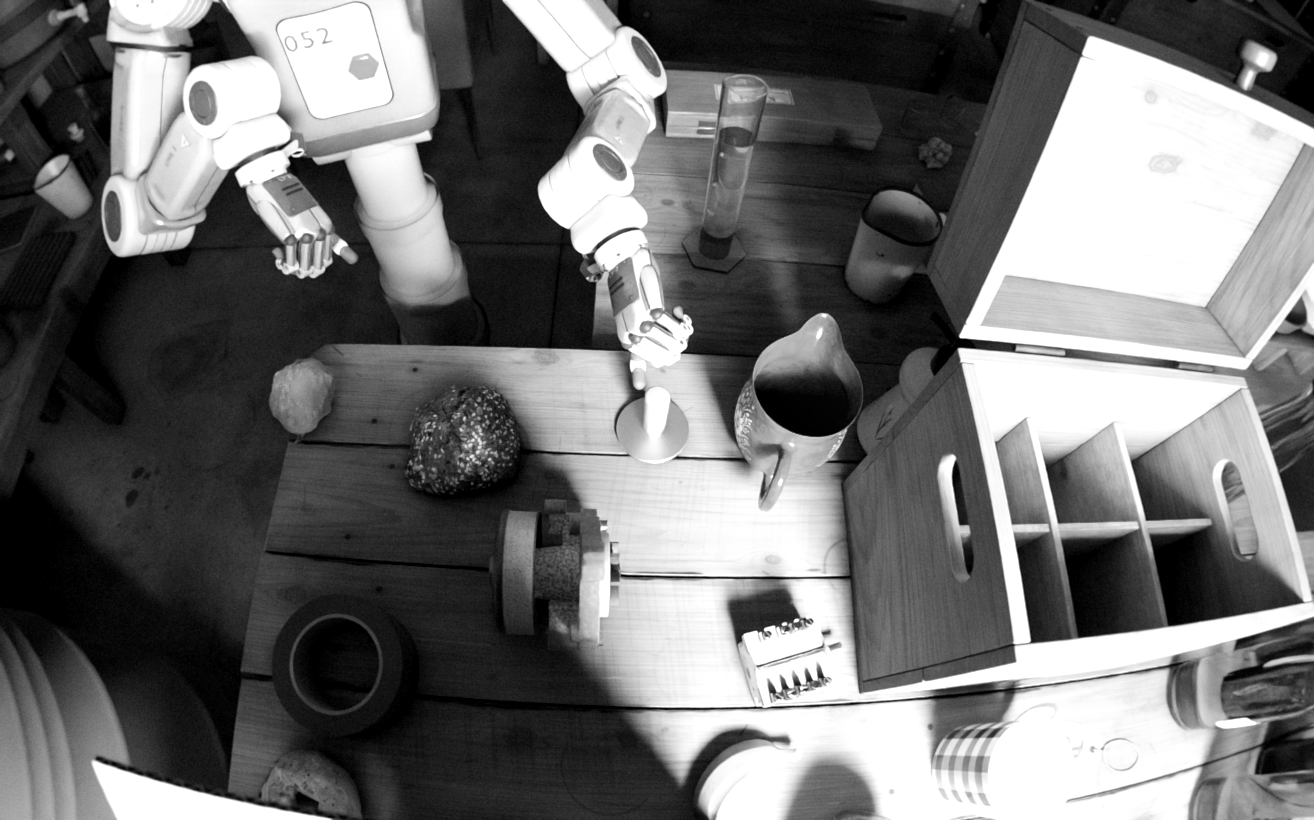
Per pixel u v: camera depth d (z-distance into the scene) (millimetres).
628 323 481
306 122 581
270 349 1619
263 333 1640
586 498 589
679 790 481
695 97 886
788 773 491
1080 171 361
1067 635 384
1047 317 397
